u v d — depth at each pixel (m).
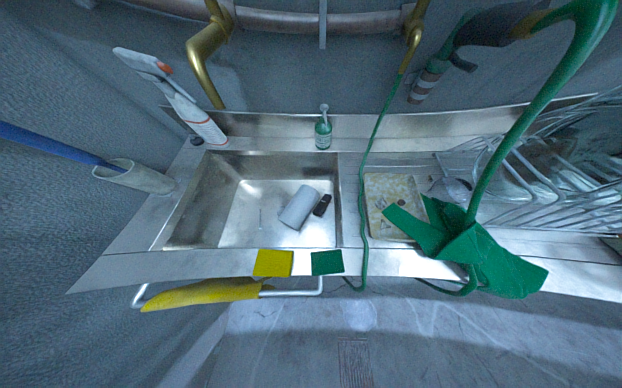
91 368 0.494
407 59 0.311
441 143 0.612
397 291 1.101
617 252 0.437
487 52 0.409
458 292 0.407
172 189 0.490
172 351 0.684
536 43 0.411
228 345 0.972
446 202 0.428
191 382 0.803
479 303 1.093
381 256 0.407
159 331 0.624
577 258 0.427
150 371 0.623
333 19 0.319
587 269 0.413
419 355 0.965
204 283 0.460
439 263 0.403
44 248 0.404
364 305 1.058
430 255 0.400
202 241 0.581
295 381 0.908
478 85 0.472
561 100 0.535
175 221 0.471
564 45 0.425
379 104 0.502
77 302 0.448
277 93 0.469
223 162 0.670
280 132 0.599
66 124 0.427
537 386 0.962
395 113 0.534
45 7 0.386
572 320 1.094
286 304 1.055
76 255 0.436
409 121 0.554
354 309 1.046
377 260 0.402
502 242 0.437
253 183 0.821
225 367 0.936
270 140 0.615
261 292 0.381
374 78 0.433
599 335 1.075
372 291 1.097
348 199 0.493
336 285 1.110
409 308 1.059
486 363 0.975
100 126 0.468
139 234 0.433
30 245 0.393
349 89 0.457
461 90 0.479
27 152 0.390
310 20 0.319
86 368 0.486
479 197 0.311
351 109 0.517
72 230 0.428
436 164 0.567
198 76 0.239
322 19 0.315
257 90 0.463
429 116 0.538
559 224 0.465
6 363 0.400
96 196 0.455
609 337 1.076
